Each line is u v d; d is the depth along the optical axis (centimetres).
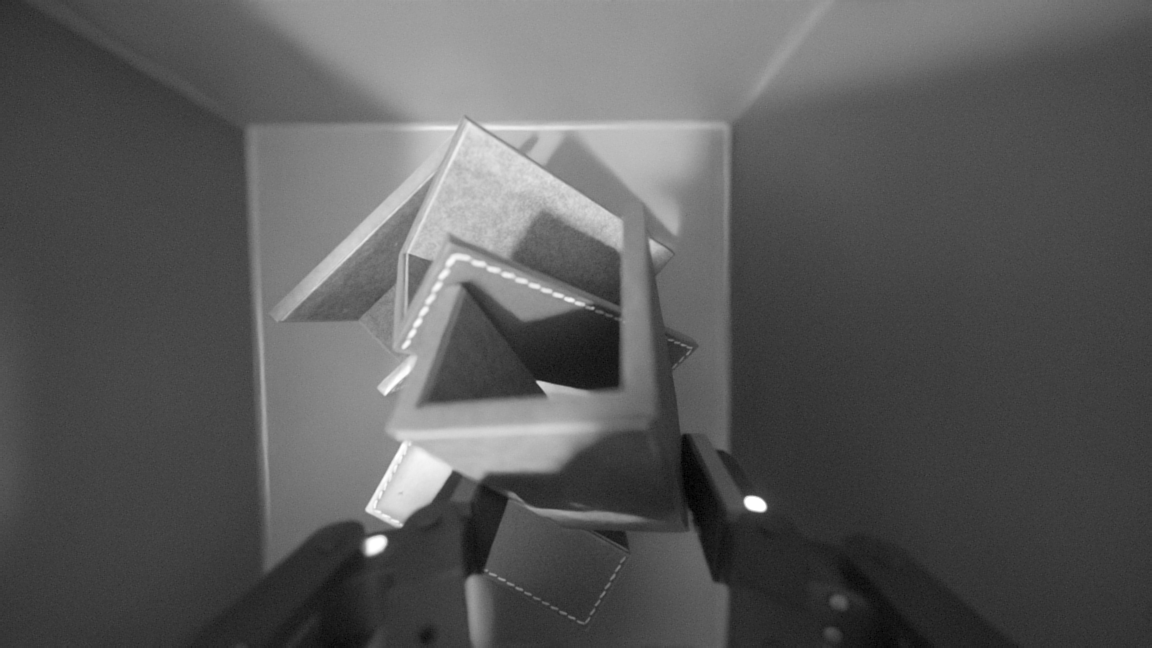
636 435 5.9
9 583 11.0
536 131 19.2
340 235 19.3
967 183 7.9
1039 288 6.7
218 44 13.7
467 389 8.5
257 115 18.2
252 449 19.1
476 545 9.0
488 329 9.7
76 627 12.4
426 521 7.8
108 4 12.0
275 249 19.3
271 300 19.4
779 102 14.9
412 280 11.8
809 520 13.3
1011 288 7.2
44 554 11.7
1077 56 6.2
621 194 19.4
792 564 6.8
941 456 8.5
